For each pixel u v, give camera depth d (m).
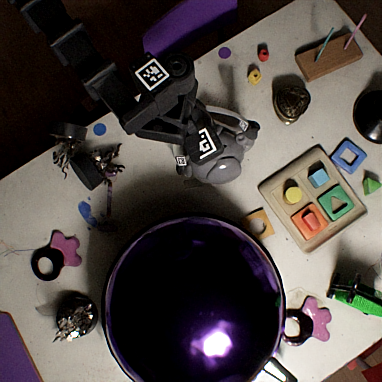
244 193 0.867
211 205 0.864
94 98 0.490
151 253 0.664
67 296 0.834
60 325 0.728
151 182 0.879
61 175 0.889
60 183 0.885
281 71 0.922
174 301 0.626
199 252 0.653
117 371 0.801
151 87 0.445
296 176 0.849
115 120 0.911
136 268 0.660
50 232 0.863
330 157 0.877
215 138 0.581
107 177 0.884
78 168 0.804
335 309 0.812
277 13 0.953
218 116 0.905
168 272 0.640
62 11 0.481
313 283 0.824
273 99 0.909
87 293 0.834
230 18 1.092
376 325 0.802
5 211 0.876
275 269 0.736
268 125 0.897
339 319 0.807
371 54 0.924
